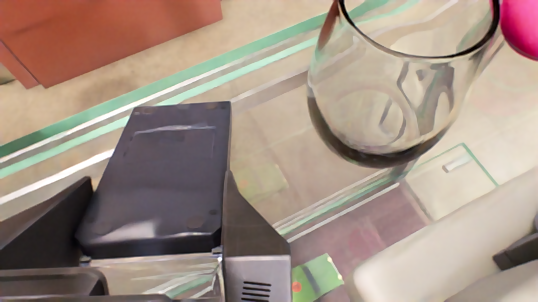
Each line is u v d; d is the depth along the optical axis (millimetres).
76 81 1480
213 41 1546
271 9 1611
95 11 1304
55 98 1449
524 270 124
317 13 1594
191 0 1447
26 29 1244
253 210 149
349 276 192
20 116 1419
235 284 122
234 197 161
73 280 114
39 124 1401
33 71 1381
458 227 186
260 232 133
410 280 177
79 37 1356
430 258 181
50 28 1279
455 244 183
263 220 142
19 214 153
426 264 179
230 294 123
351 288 190
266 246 125
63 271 116
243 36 1552
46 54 1350
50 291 109
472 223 187
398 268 179
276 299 124
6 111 1430
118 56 1502
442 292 174
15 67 1371
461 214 191
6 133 1389
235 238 130
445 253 181
